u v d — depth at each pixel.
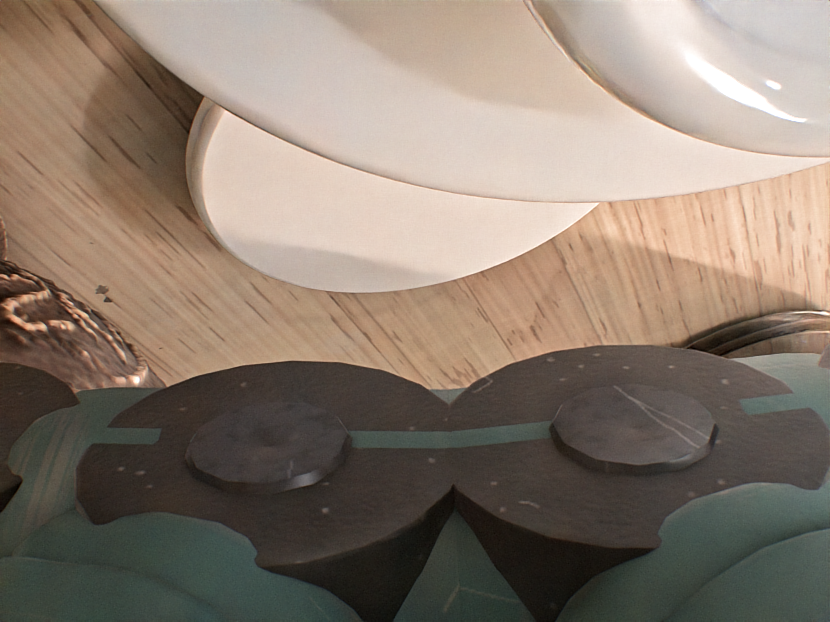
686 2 0.057
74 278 0.214
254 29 0.067
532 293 0.265
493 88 0.076
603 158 0.087
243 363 0.255
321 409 0.054
